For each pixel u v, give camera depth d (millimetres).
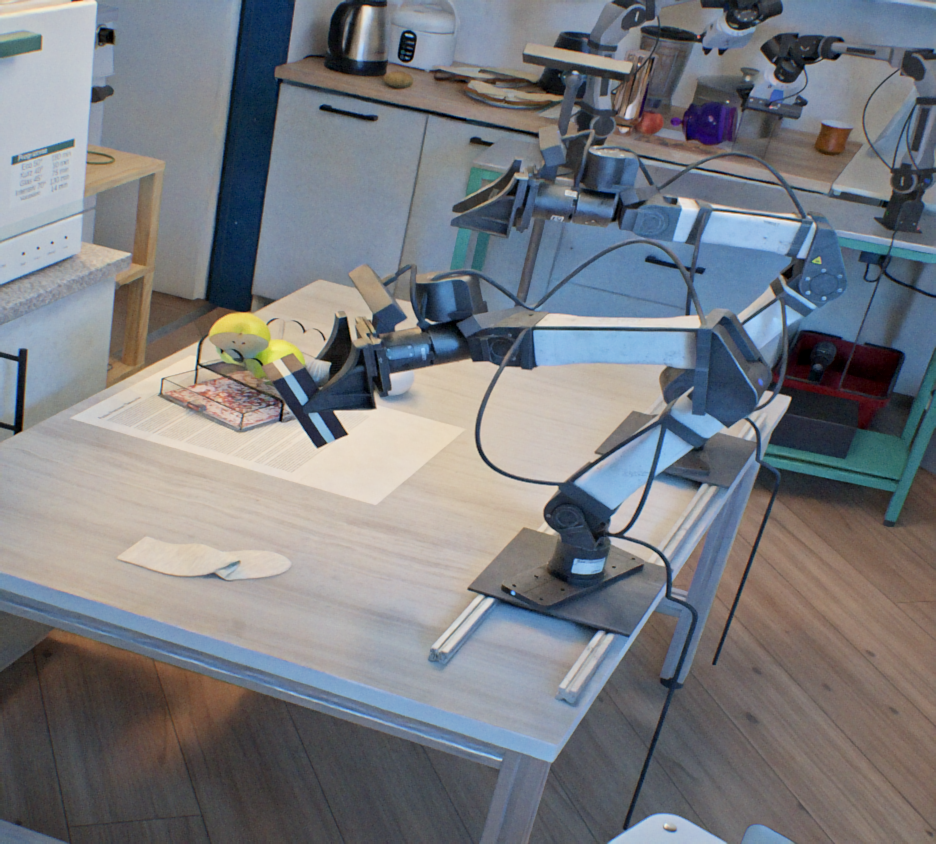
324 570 1929
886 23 4154
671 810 2641
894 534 3767
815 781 2779
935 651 3271
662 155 3902
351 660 1752
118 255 2423
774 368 4243
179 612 1793
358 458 2236
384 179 4202
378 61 4158
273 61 4144
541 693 1746
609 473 1846
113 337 4200
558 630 1877
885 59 3499
